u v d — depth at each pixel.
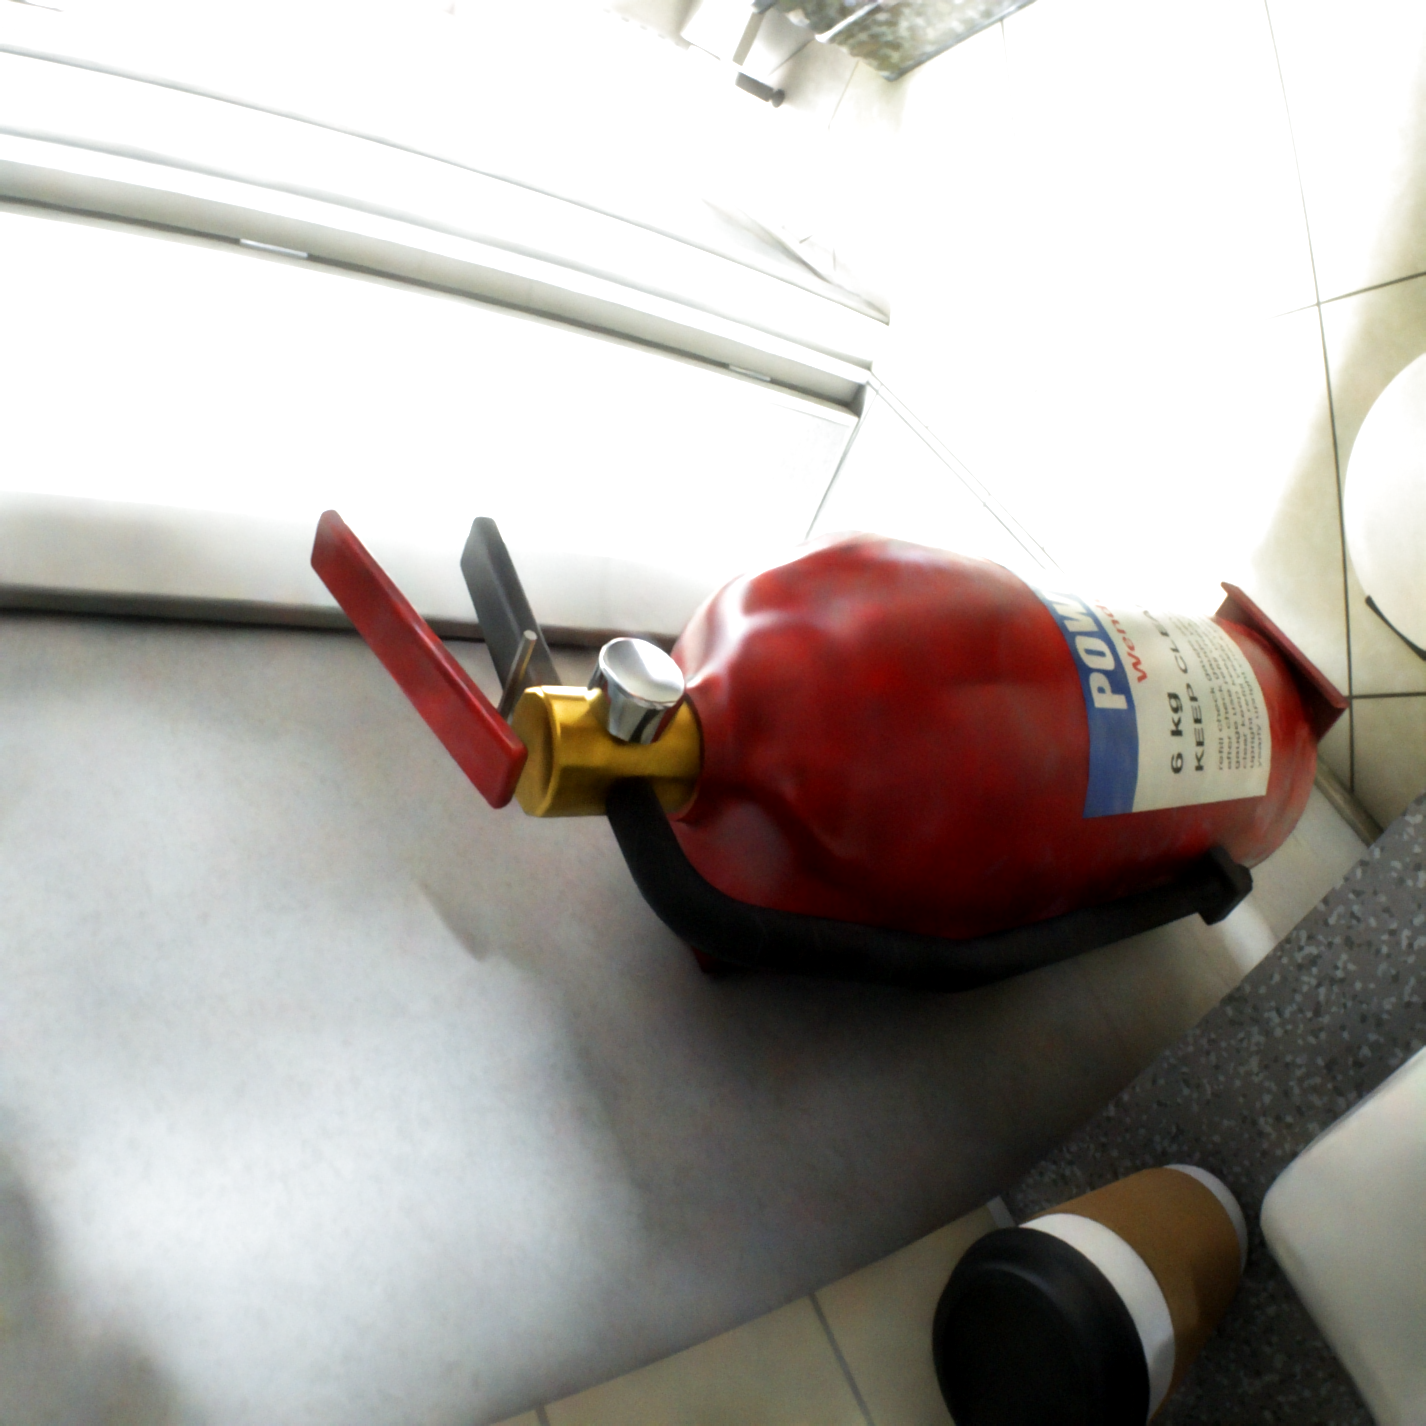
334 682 0.388
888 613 0.286
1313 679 0.465
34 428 1.006
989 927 0.318
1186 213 1.129
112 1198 0.210
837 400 1.680
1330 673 0.982
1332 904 0.240
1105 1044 0.447
